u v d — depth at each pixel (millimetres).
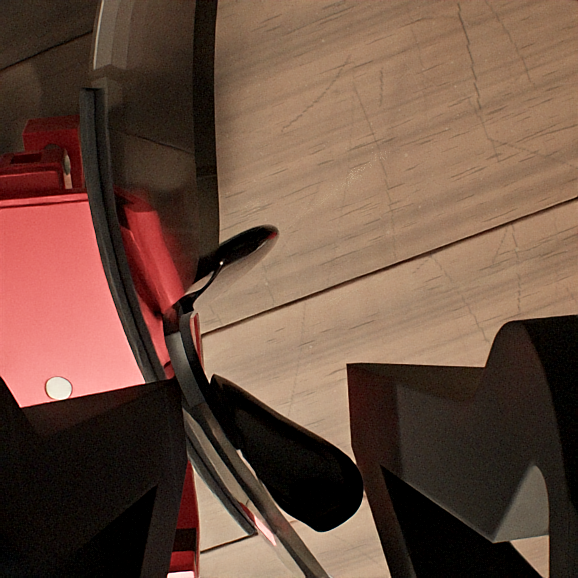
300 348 426
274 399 435
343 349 427
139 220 130
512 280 417
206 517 457
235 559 466
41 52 376
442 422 99
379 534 133
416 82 384
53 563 90
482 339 427
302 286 415
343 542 465
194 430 145
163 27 113
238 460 132
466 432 92
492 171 399
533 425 75
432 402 102
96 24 149
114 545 122
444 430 99
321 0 371
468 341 427
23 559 83
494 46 380
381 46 379
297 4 372
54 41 374
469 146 395
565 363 72
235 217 403
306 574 118
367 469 137
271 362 428
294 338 424
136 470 120
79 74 379
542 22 377
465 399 94
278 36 376
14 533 82
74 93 382
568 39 379
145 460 124
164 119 113
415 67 382
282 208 402
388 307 420
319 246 409
